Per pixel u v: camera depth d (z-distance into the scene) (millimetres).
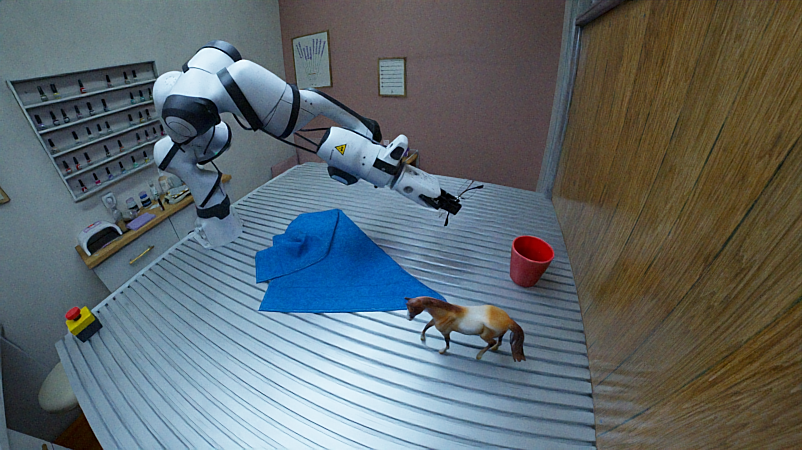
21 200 606
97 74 777
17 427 540
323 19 1720
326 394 412
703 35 178
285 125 453
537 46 1365
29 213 643
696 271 201
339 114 558
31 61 517
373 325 530
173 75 367
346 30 1733
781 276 104
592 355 410
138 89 1007
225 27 1382
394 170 551
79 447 694
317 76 2047
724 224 168
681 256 231
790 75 94
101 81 807
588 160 616
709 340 162
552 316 530
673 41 233
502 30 1390
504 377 418
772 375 95
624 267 374
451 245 753
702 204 202
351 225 822
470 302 575
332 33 1778
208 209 692
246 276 646
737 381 121
